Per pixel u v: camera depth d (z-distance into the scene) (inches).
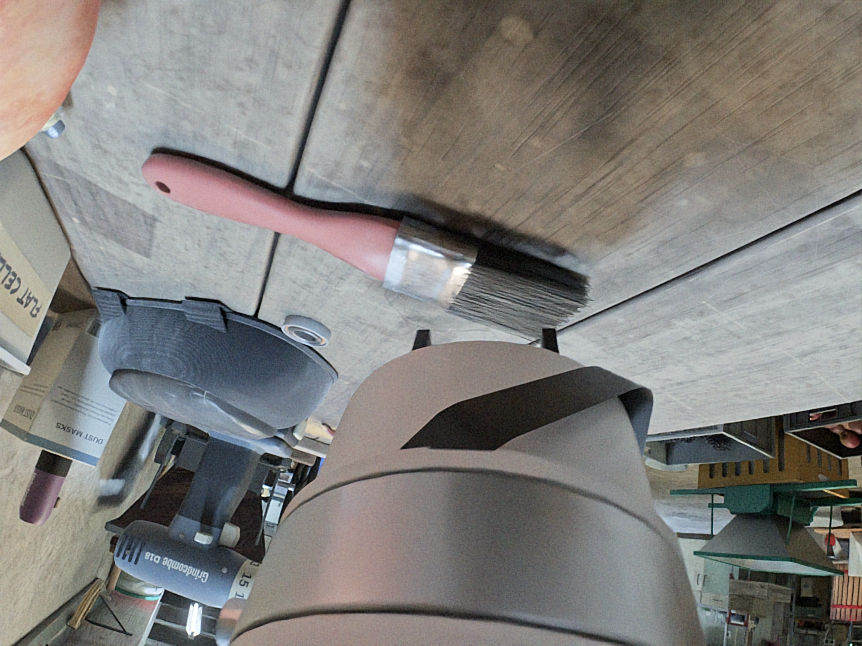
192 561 17.55
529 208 6.06
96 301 13.97
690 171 4.84
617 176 5.20
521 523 2.29
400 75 4.77
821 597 231.23
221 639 3.20
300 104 5.48
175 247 9.89
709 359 8.22
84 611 49.15
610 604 2.04
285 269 9.47
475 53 4.34
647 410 4.50
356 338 11.90
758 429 77.43
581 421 3.71
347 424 4.23
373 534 2.33
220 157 6.74
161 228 9.26
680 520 199.95
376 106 5.22
